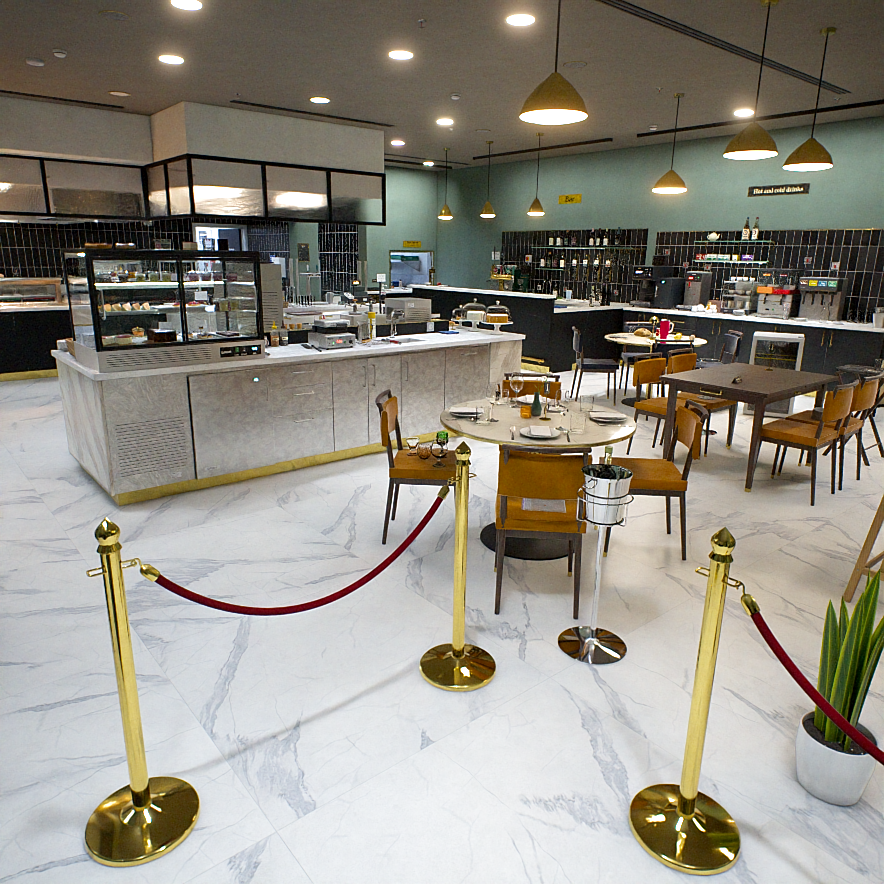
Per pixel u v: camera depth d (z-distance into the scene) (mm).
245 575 3536
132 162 8668
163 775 2187
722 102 7255
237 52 5693
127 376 4233
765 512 4524
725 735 2411
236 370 5210
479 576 3566
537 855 1918
